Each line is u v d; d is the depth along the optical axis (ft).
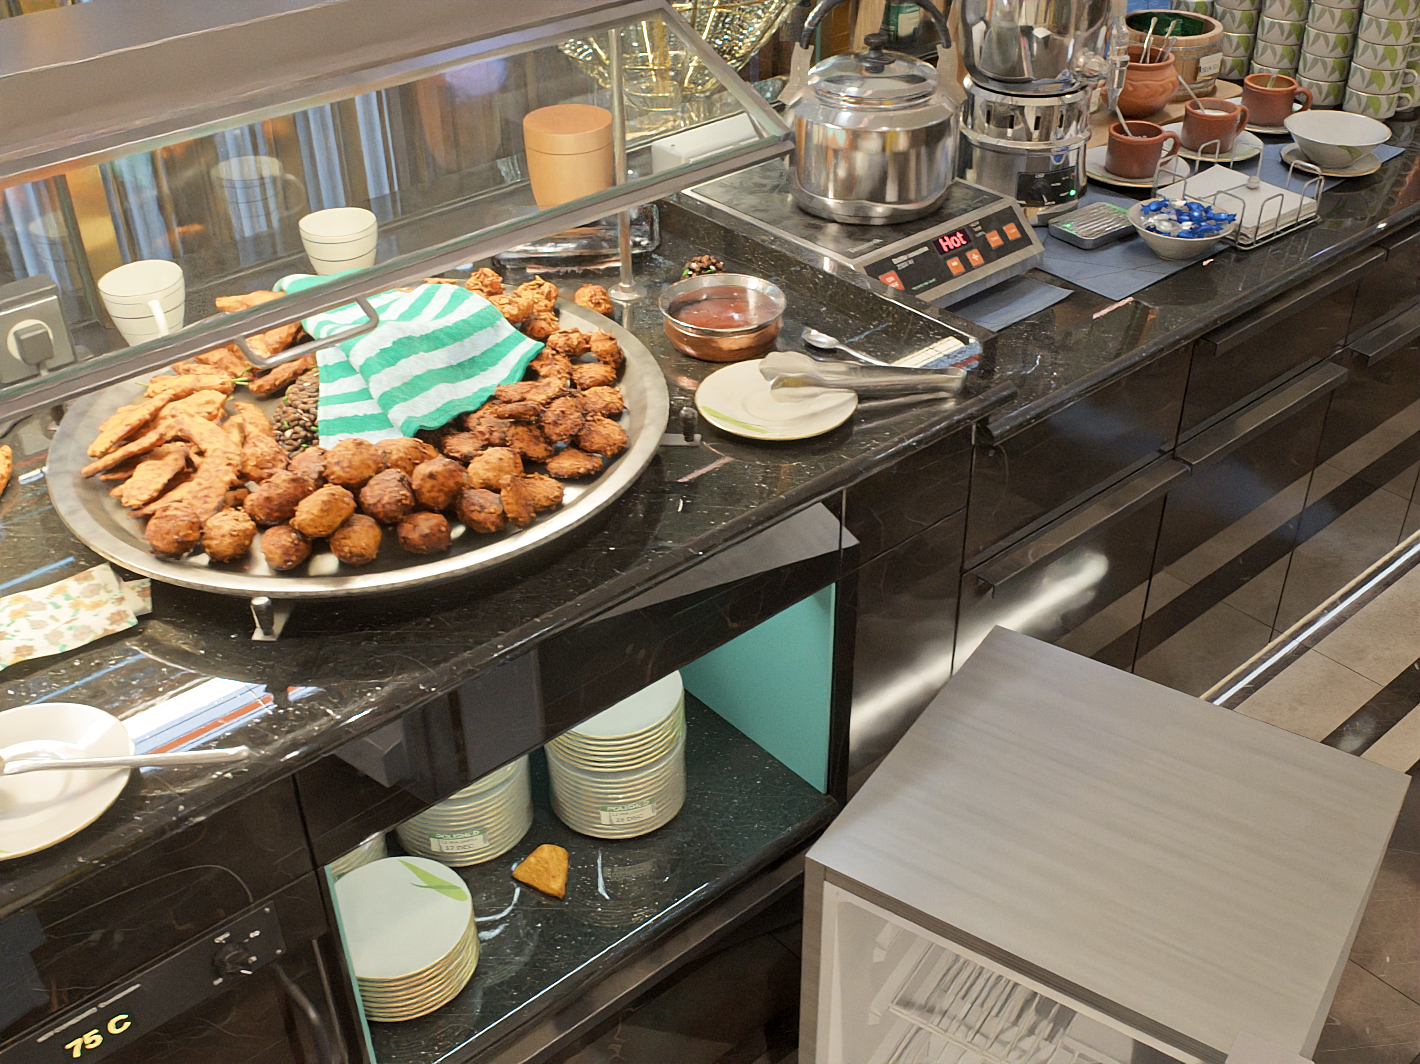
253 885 4.247
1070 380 5.930
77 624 4.362
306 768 4.189
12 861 3.646
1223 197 7.144
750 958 6.305
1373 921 7.313
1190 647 7.994
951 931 4.527
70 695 4.156
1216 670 8.385
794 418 5.284
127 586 4.560
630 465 4.732
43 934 3.833
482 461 4.607
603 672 4.863
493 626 4.382
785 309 6.045
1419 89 8.303
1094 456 6.398
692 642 5.105
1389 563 9.745
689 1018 6.187
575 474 4.739
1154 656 7.729
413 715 4.377
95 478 4.813
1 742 3.944
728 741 6.414
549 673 4.692
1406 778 4.981
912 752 5.131
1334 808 4.875
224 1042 4.548
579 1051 5.744
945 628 6.190
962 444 5.680
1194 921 4.502
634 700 5.803
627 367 5.309
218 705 4.113
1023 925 4.503
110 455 4.700
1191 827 4.819
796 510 4.954
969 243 6.374
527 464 4.840
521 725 4.710
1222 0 8.593
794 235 6.290
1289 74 8.539
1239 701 8.664
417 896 5.403
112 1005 4.084
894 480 5.485
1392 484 8.989
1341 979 7.032
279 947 4.417
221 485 4.523
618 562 4.634
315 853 4.356
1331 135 7.815
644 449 4.808
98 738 3.941
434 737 4.475
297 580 4.261
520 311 5.414
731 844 5.925
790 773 6.248
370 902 5.382
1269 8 8.401
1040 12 6.537
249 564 4.411
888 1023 5.760
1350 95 8.236
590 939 5.545
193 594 4.534
